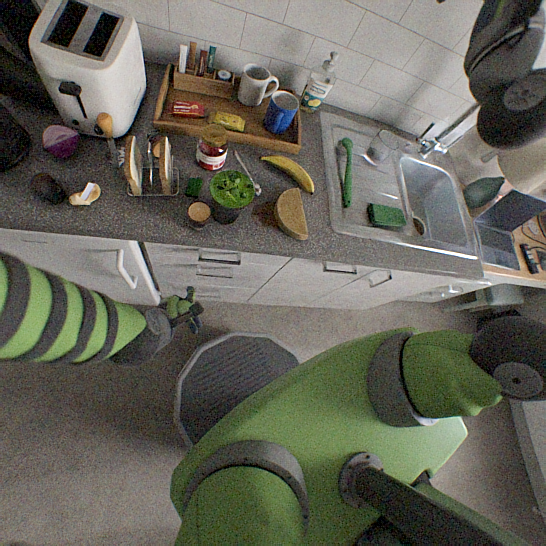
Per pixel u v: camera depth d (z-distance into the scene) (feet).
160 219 1.956
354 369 1.500
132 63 1.749
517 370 0.992
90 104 1.650
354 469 1.296
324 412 1.379
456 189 3.181
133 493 3.592
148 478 3.714
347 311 5.581
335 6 1.973
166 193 1.938
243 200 1.806
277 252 2.213
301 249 2.226
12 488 3.225
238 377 3.775
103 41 1.682
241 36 2.205
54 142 1.740
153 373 4.214
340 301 4.373
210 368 3.702
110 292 3.600
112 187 1.914
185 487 1.092
